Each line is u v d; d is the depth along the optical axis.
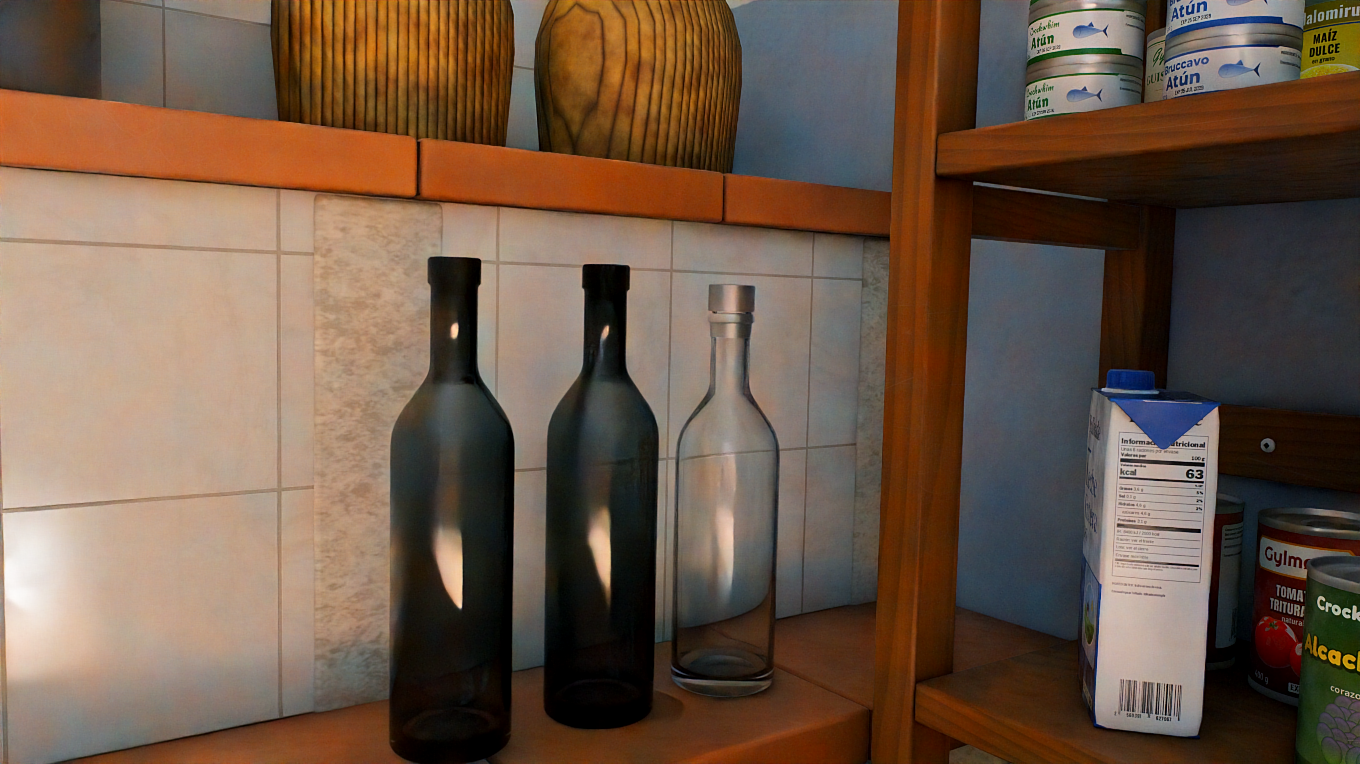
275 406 0.669
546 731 0.675
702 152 0.986
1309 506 0.737
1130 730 0.593
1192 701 0.583
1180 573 0.580
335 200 0.680
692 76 0.967
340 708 0.705
